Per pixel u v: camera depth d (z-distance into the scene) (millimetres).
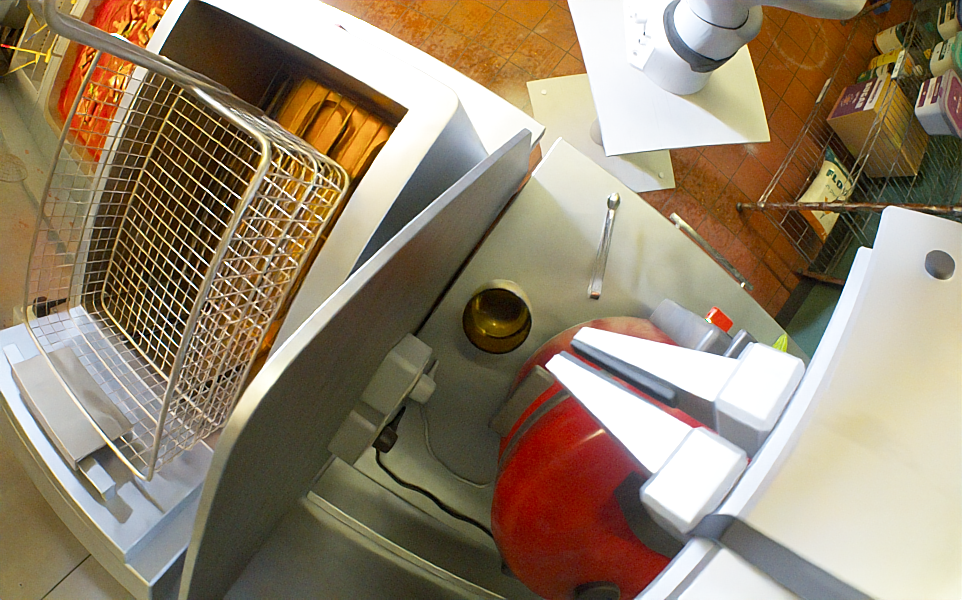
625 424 68
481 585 513
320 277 237
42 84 477
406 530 536
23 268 353
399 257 152
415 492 588
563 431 272
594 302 497
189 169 341
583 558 270
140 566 167
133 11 462
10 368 161
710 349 315
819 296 1110
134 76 214
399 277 180
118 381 241
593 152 1228
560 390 320
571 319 505
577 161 461
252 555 331
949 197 635
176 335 356
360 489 555
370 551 481
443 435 558
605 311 499
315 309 242
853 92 848
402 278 189
